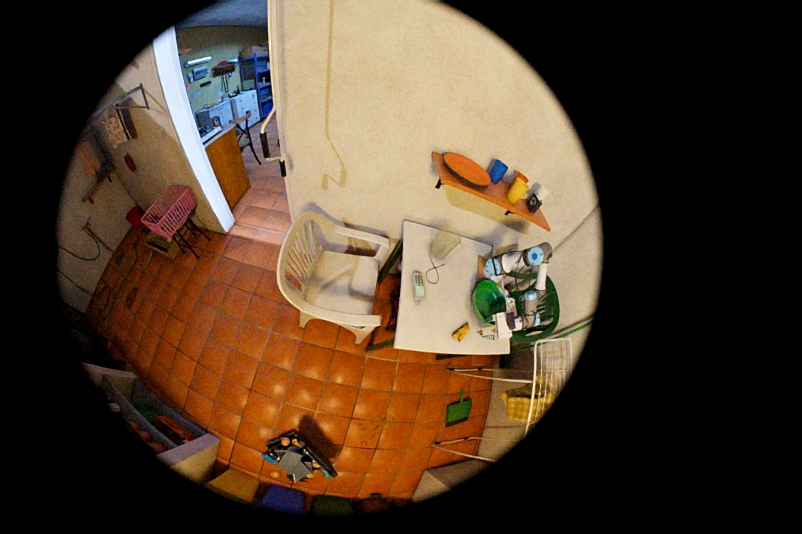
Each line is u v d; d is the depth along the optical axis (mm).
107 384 468
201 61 1710
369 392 1087
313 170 966
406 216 1062
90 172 706
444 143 645
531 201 527
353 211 1148
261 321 1365
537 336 651
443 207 924
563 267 652
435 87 466
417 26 282
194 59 1577
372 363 1215
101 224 1295
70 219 762
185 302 1382
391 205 1029
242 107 2951
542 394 326
